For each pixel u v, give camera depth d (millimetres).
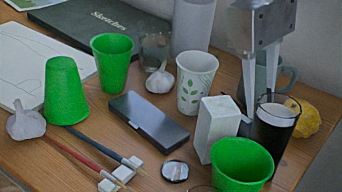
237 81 828
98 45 728
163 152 620
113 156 588
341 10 769
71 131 641
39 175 568
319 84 865
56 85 621
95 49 720
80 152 612
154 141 628
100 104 718
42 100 693
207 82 664
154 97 752
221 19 947
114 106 686
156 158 615
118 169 568
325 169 959
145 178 579
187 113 712
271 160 490
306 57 855
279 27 487
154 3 1064
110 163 598
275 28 482
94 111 699
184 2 772
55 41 872
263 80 708
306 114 649
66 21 942
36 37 878
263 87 718
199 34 809
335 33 795
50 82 622
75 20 952
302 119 648
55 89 625
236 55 967
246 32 462
